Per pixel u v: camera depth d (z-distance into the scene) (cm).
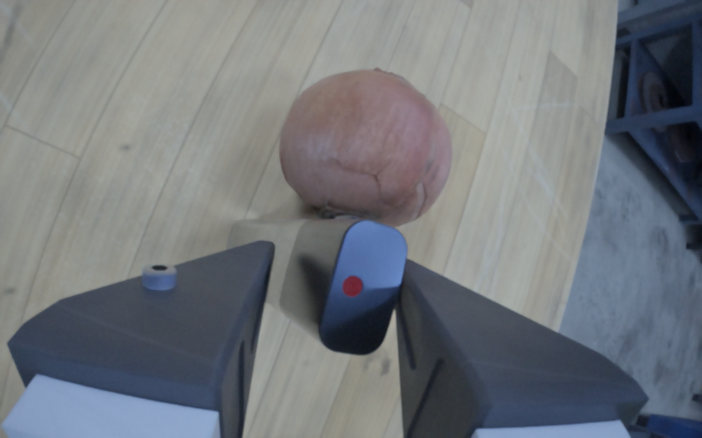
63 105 15.6
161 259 17.7
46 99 15.2
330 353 21.4
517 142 27.4
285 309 9.2
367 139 14.2
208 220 18.7
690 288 217.7
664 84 167.9
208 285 6.4
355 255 7.5
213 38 18.5
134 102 17.0
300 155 15.4
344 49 21.6
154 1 17.1
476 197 25.7
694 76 124.3
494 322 6.6
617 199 169.8
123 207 16.9
